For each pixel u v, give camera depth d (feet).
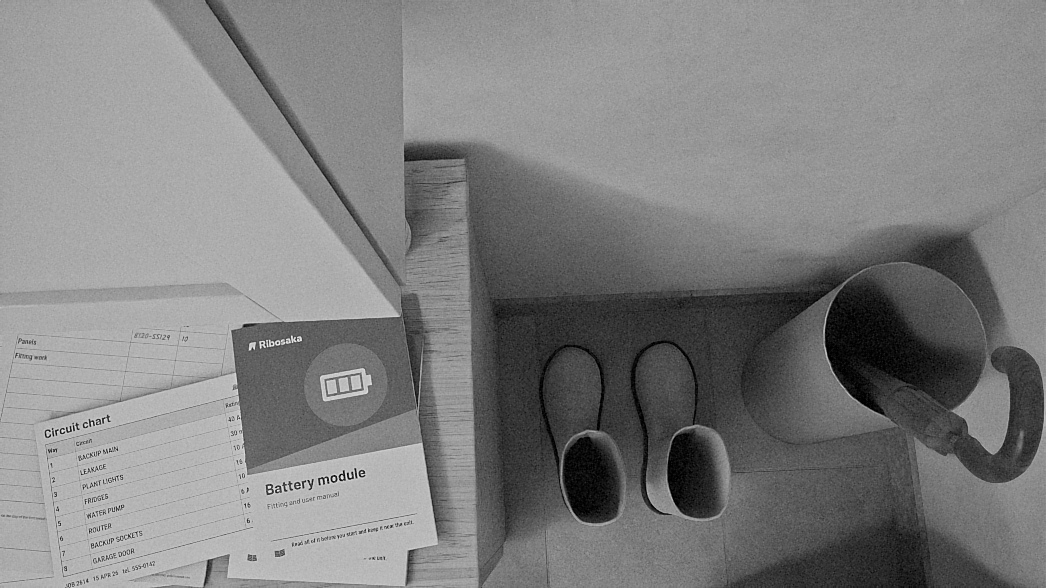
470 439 2.559
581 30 2.160
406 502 2.471
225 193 1.032
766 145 2.938
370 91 1.476
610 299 4.996
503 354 5.263
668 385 5.018
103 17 0.657
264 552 2.442
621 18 2.114
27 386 2.595
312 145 1.075
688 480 4.875
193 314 1.658
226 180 0.992
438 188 2.727
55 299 1.542
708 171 3.154
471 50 2.233
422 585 2.474
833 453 5.105
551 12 2.074
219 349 2.609
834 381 3.658
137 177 0.972
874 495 5.051
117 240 1.279
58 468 2.526
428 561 2.488
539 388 5.159
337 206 1.218
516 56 2.274
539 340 5.278
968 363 3.772
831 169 3.188
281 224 1.154
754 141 2.899
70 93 0.773
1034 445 2.340
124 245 1.304
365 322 2.584
